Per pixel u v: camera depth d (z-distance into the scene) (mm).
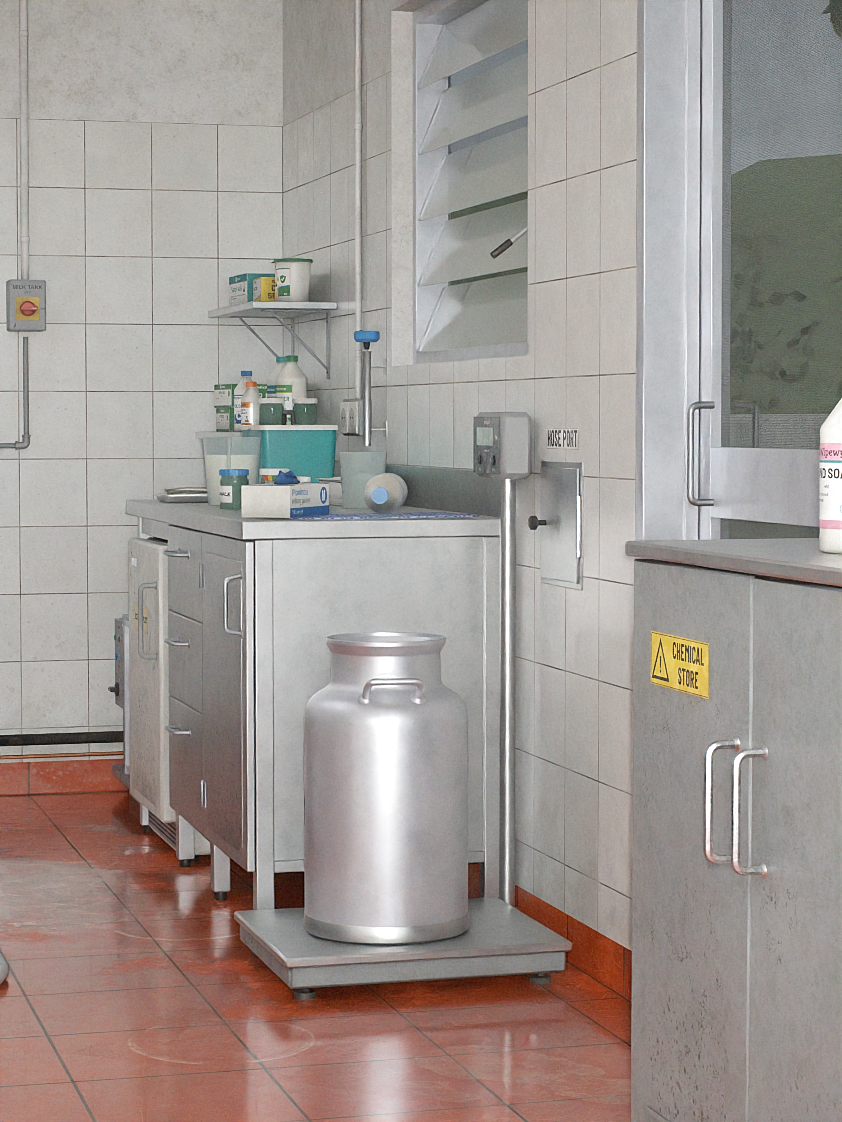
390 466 6345
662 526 4696
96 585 7468
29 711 7434
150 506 6375
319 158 7102
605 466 4877
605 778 4905
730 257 4637
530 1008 4737
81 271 7406
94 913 5654
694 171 4663
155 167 7449
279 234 7562
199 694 5827
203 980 4975
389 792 4871
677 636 3208
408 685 4922
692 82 4652
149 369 7477
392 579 5404
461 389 5800
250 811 5332
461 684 5460
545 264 5206
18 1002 4783
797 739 2858
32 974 5027
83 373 7424
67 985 4929
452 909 4950
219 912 5667
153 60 7430
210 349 7523
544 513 5208
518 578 5413
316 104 7127
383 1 6409
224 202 7511
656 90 4647
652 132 4649
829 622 2771
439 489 5923
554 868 5211
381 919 4884
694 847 3164
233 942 5340
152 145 7443
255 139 7526
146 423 7483
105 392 7444
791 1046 2885
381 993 4863
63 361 7406
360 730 4871
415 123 6340
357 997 4829
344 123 6819
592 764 4976
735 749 3025
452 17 6222
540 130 5223
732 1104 3056
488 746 5469
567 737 5119
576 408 5035
